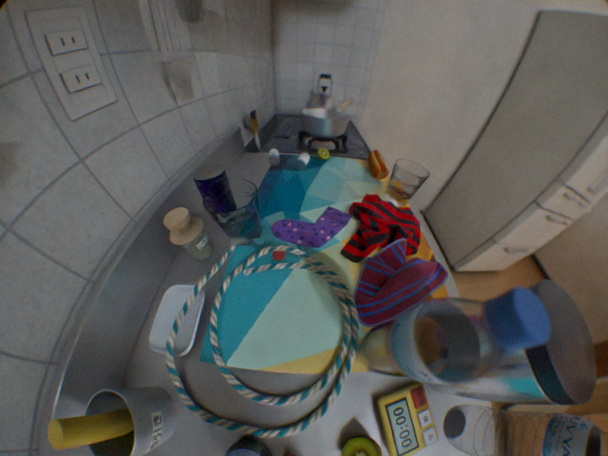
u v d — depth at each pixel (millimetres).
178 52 154
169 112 222
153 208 222
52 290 81
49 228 81
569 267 863
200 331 200
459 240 1155
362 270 276
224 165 427
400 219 344
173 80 206
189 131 285
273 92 853
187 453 101
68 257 102
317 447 124
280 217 351
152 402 110
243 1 299
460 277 1189
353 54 685
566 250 915
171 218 202
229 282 245
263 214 355
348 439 130
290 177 457
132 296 178
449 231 1273
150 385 143
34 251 65
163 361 166
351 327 218
